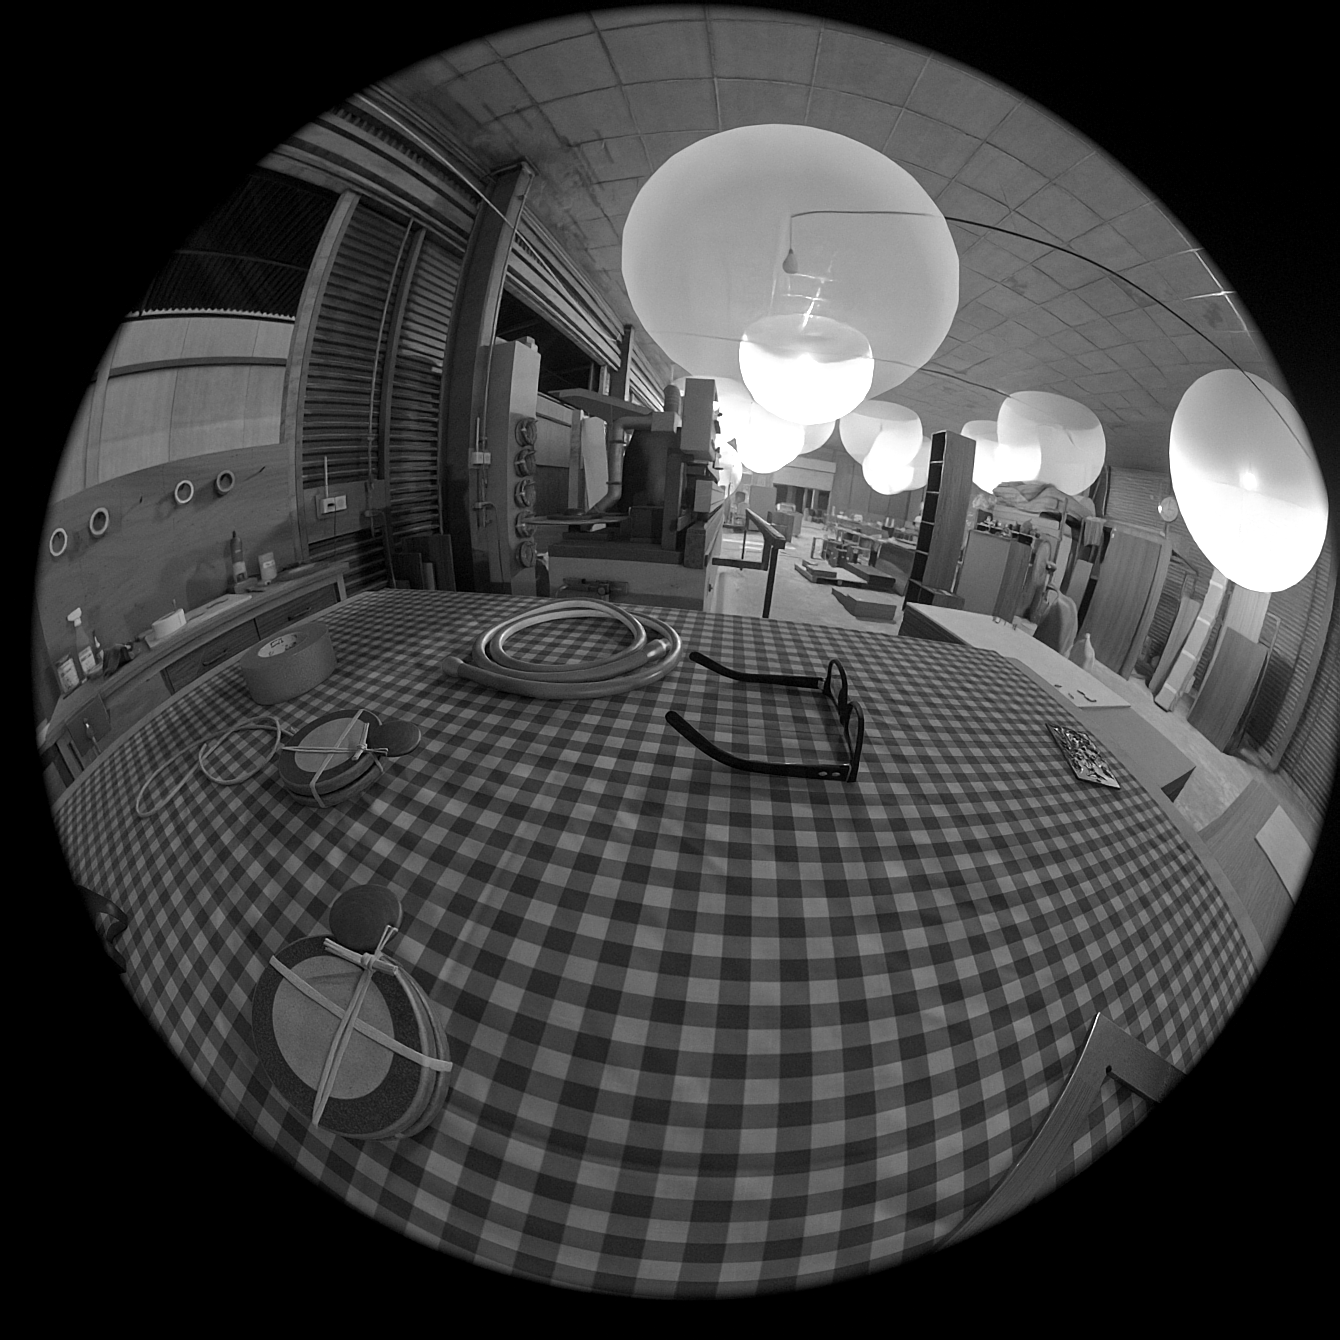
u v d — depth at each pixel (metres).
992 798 0.223
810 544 9.721
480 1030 0.082
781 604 3.866
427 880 0.145
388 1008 0.064
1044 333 1.921
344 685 0.298
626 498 2.481
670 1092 0.071
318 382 1.011
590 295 3.382
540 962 0.121
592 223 1.944
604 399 2.194
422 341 1.633
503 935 0.130
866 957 0.128
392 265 0.969
